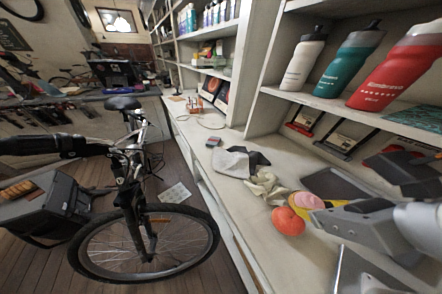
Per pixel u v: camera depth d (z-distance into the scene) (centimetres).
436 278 30.7
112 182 135.4
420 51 23.2
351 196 47.7
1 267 82.3
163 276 77.0
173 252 89.2
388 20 38.0
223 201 46.1
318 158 65.3
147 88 150.7
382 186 49.8
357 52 31.9
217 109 113.5
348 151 52.7
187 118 101.3
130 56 534.4
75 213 90.7
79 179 139.0
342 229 17.6
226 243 86.5
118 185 49.7
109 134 162.7
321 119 61.4
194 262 77.4
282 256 33.8
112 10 439.2
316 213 21.1
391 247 13.6
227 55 109.9
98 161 161.9
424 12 33.2
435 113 31.1
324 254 34.2
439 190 13.4
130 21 471.7
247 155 61.1
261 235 37.6
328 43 51.2
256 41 58.3
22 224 71.6
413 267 30.8
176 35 136.3
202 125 92.1
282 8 38.2
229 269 82.5
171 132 221.5
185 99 142.4
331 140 57.4
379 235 14.1
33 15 283.5
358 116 30.9
